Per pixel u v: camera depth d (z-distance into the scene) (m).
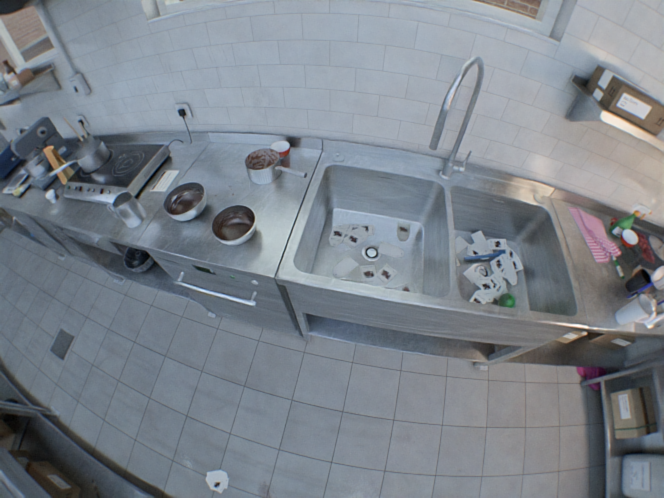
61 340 1.466
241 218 0.944
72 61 0.896
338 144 1.144
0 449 0.486
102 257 1.612
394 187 1.166
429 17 0.642
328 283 0.811
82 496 0.771
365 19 0.698
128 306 1.671
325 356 1.521
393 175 1.115
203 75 0.966
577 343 1.271
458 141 0.934
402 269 1.156
